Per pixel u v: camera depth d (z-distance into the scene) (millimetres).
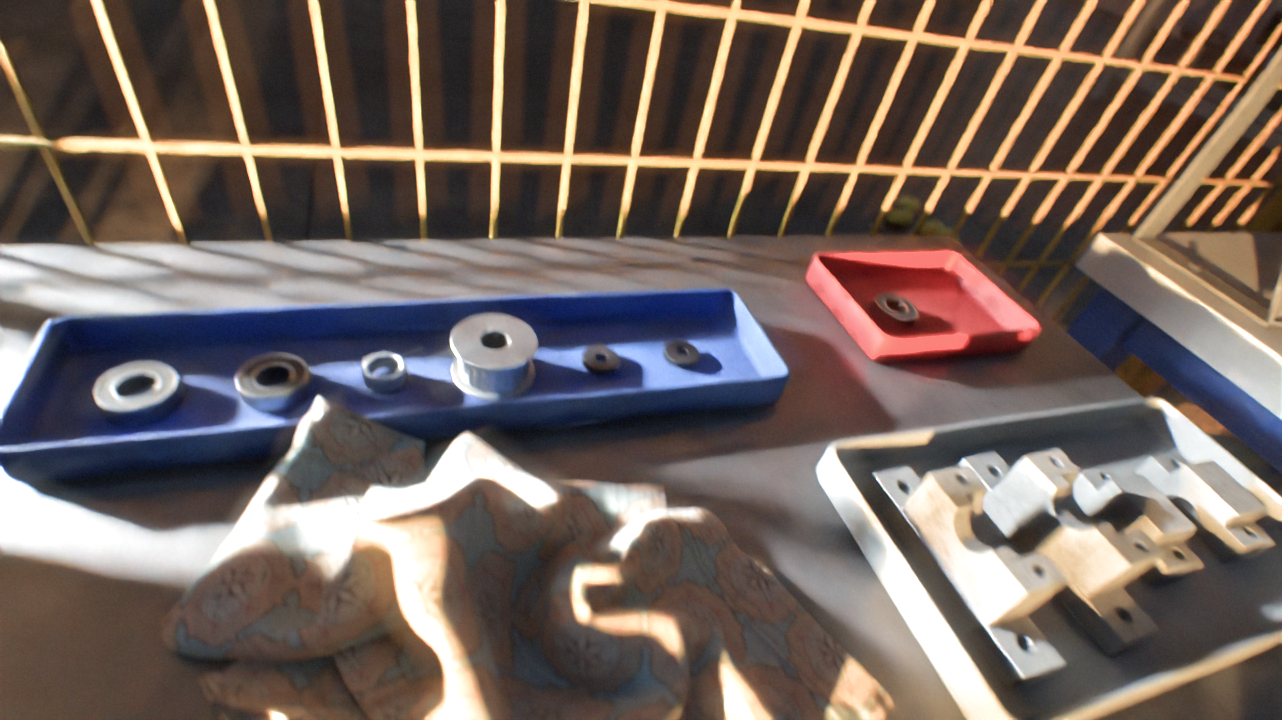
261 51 2677
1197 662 253
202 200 1800
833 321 431
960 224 597
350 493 267
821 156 2877
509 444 304
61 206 1670
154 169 364
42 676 201
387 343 337
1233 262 638
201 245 376
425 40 3130
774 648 247
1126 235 641
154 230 1662
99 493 250
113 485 254
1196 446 375
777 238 505
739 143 2820
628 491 292
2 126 1909
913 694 246
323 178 1999
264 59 2619
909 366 407
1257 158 4309
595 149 2508
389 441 280
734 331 396
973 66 4858
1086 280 728
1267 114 4326
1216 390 579
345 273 379
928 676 253
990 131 3643
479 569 206
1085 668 264
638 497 289
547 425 312
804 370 386
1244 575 318
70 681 202
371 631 205
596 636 195
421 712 178
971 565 259
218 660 214
